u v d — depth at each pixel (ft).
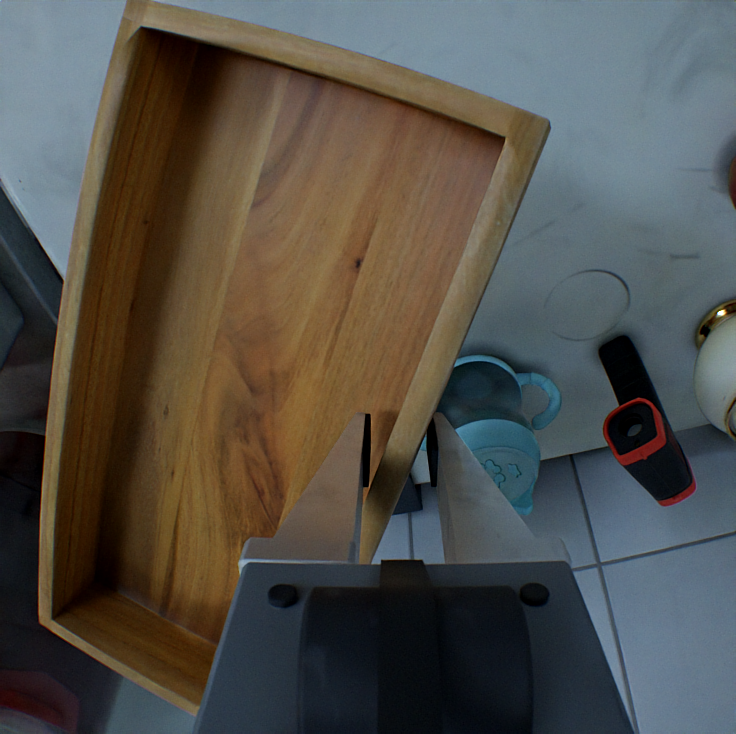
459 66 1.256
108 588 1.122
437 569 0.447
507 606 0.334
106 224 0.764
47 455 0.877
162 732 2.075
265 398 0.906
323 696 0.300
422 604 0.332
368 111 0.750
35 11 1.105
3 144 1.307
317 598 0.343
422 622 0.320
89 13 1.126
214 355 0.907
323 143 0.776
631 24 1.182
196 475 0.982
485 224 0.627
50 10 1.109
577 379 1.900
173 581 1.072
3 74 1.191
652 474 1.404
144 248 0.875
